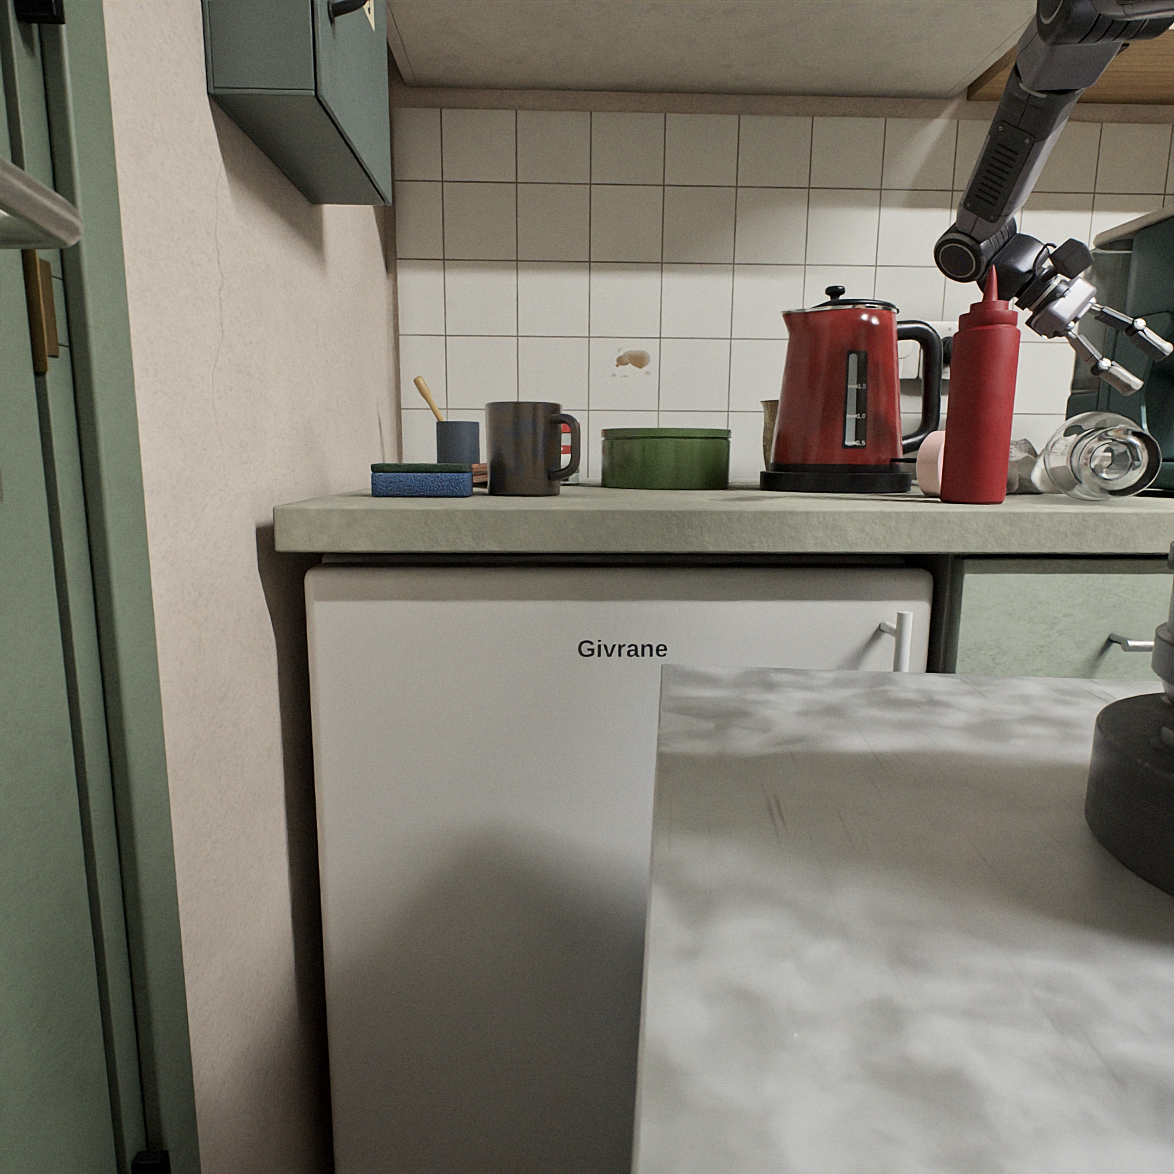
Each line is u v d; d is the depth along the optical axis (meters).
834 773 0.425
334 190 0.786
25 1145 0.382
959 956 0.270
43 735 0.396
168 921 0.492
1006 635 0.710
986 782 0.415
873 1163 0.191
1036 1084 0.215
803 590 0.711
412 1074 0.779
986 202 0.763
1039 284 0.803
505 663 0.713
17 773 0.376
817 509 0.677
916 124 1.203
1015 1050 0.228
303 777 0.805
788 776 0.421
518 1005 0.771
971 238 0.804
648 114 1.188
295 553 0.779
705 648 0.717
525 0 0.950
